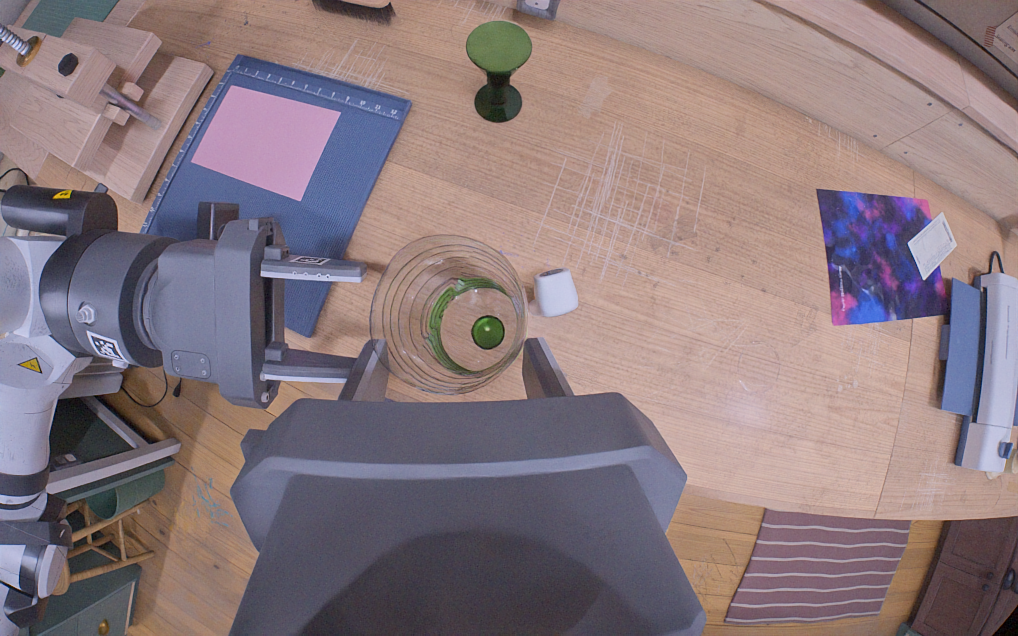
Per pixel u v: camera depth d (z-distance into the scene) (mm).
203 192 496
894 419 397
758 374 431
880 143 511
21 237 172
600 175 513
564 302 327
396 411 92
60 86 332
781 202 501
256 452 81
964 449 350
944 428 382
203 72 538
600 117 539
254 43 588
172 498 1076
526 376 154
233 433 1174
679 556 1042
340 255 470
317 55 576
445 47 576
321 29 593
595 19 559
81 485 722
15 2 650
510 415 93
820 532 1017
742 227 490
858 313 447
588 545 58
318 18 600
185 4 628
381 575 51
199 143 520
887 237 481
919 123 432
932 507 342
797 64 468
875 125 485
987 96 352
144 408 1180
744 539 1045
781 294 461
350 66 568
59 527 171
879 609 843
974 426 350
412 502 68
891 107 439
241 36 594
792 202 501
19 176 693
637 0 495
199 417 1185
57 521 176
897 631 779
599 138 529
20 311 154
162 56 545
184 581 964
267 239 229
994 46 326
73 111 416
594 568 54
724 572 1008
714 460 400
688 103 548
